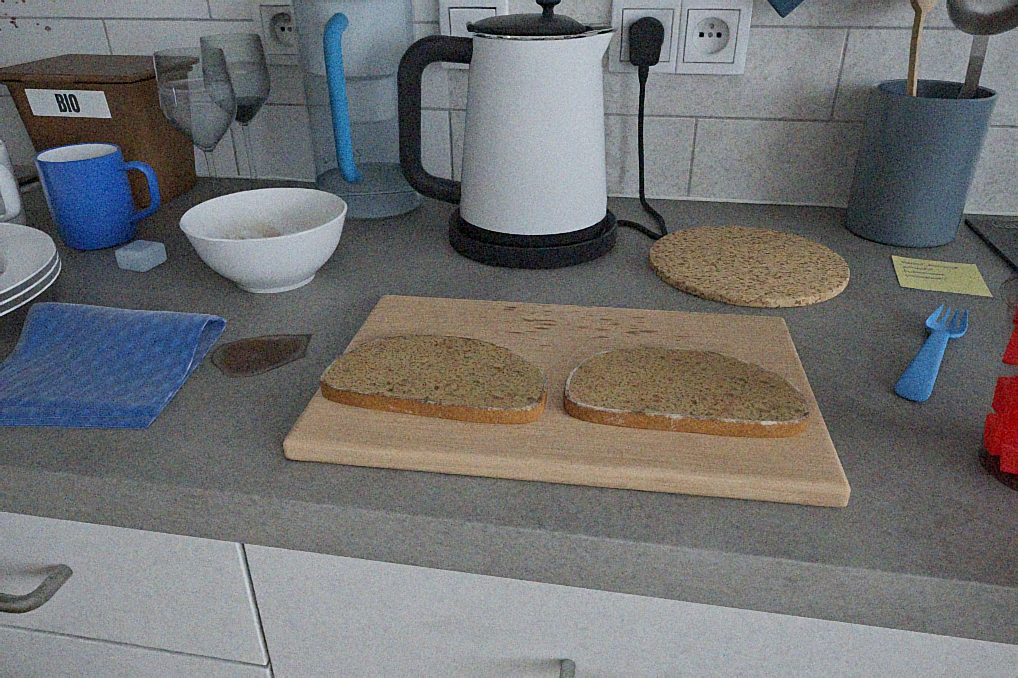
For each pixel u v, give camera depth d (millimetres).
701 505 435
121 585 539
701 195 926
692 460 446
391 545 443
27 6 967
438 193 775
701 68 851
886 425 504
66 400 525
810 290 672
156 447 488
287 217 766
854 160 876
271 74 951
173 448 487
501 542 426
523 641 491
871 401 530
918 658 438
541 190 717
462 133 943
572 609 469
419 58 711
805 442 461
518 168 711
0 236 728
